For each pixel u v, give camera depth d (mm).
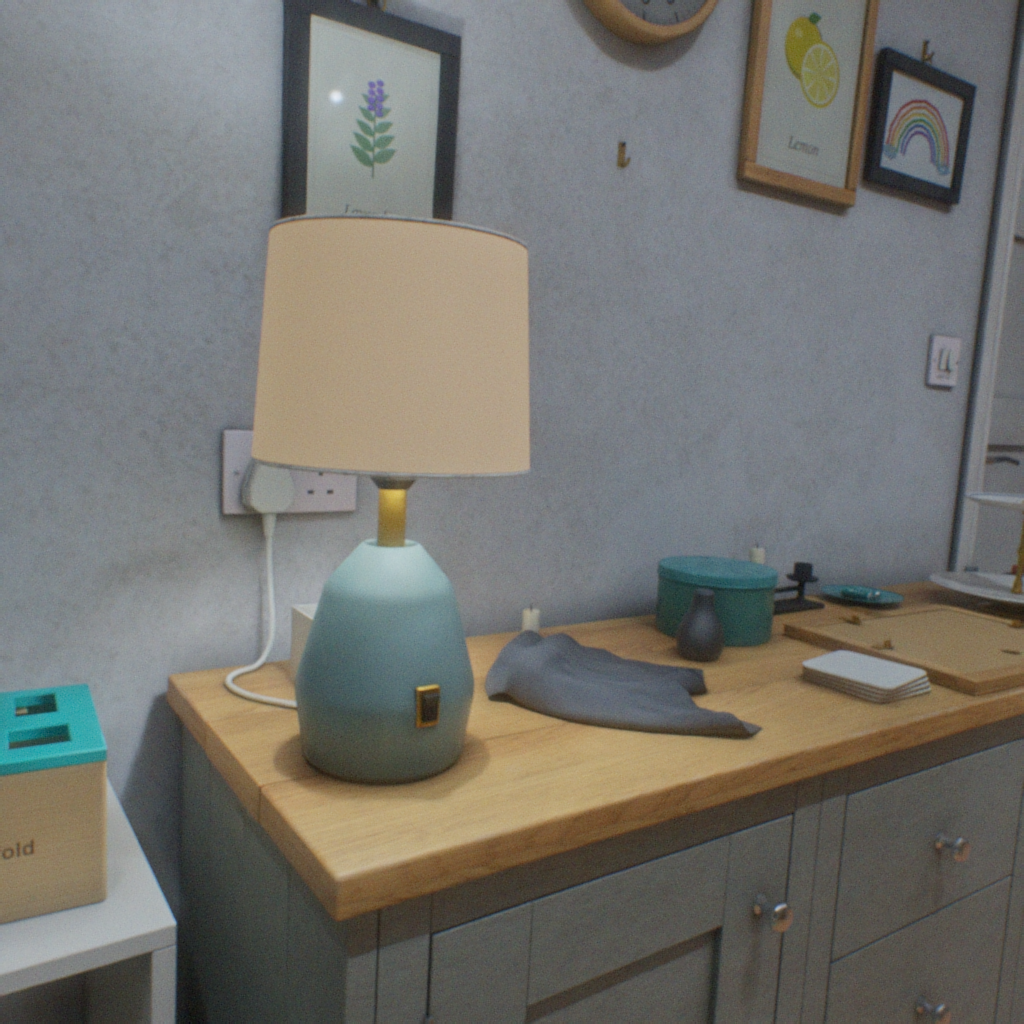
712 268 1244
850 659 986
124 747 881
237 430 897
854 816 850
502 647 1030
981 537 1930
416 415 575
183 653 901
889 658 1027
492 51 1005
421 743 647
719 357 1276
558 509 1148
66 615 835
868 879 879
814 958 844
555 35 1049
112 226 812
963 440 1666
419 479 1027
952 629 1182
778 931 760
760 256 1294
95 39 786
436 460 582
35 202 777
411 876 553
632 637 1107
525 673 818
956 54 1490
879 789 868
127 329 831
